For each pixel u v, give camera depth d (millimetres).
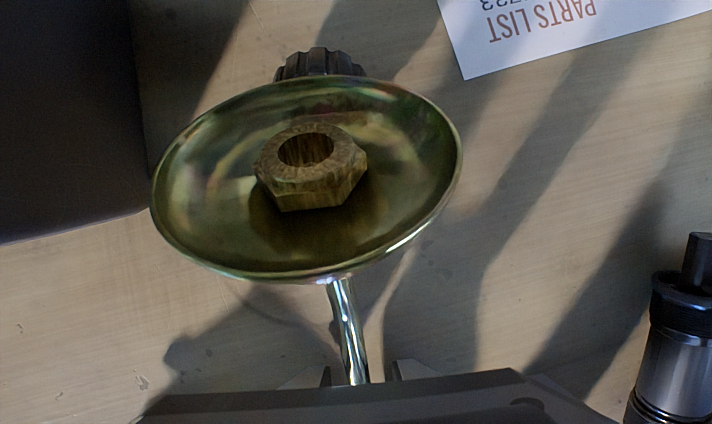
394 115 86
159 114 118
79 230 121
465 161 136
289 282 52
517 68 132
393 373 135
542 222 144
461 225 140
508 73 131
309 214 67
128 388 134
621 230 150
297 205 67
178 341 133
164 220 58
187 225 62
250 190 71
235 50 117
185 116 119
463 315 147
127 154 105
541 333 154
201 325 133
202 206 67
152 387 135
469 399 69
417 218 65
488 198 139
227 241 62
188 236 59
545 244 146
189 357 135
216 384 139
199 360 136
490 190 139
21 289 122
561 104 136
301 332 139
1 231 68
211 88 119
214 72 118
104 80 95
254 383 141
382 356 146
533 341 154
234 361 138
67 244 121
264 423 61
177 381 136
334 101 89
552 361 157
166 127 119
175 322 132
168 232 55
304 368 142
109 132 97
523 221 143
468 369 152
